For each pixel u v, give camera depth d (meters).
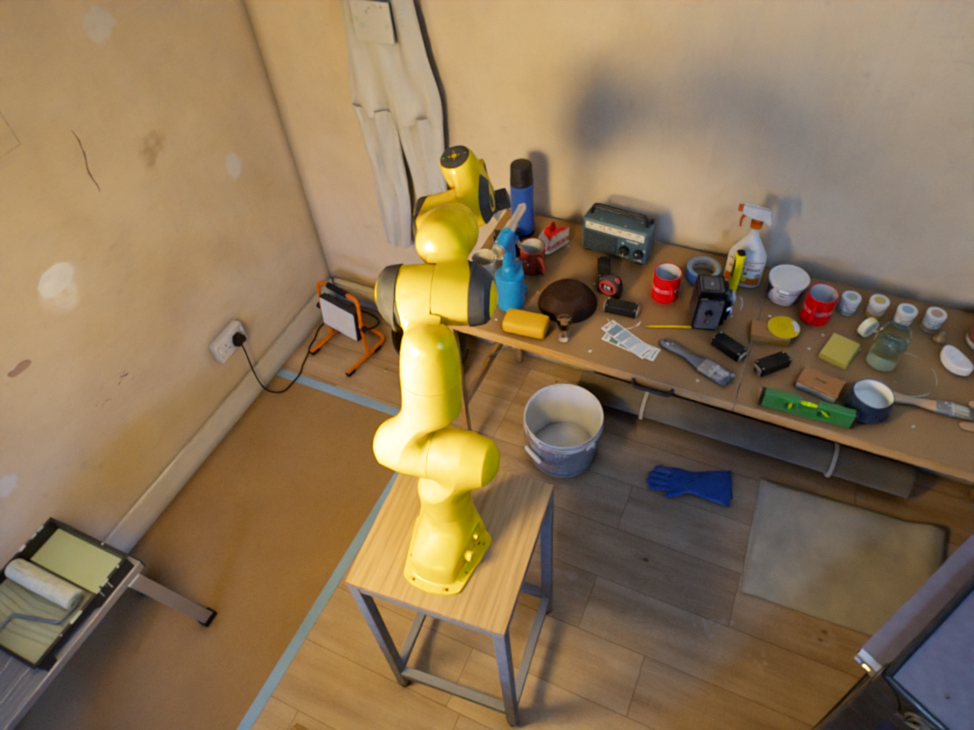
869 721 1.178
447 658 2.186
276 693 2.153
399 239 2.747
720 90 1.855
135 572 1.922
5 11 1.661
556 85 2.049
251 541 2.498
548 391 2.598
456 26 2.051
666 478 2.535
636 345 1.978
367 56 2.176
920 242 1.918
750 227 1.977
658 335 1.999
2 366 1.896
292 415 2.861
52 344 2.015
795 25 1.668
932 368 1.856
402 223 2.652
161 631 2.305
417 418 1.264
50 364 2.027
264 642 2.258
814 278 2.108
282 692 2.153
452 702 2.101
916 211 1.862
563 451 2.417
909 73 1.637
